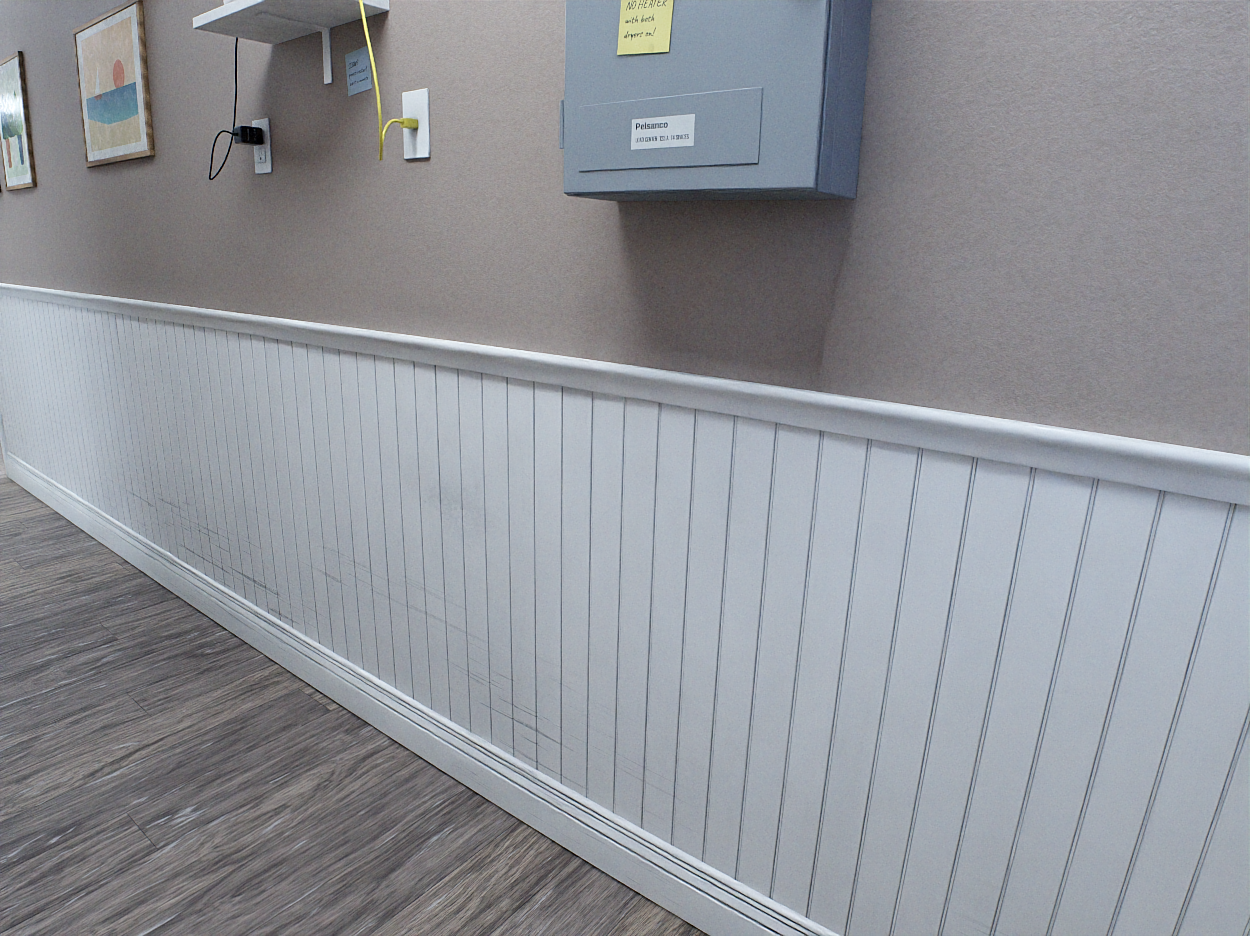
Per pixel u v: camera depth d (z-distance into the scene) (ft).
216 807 4.941
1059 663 2.796
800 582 3.399
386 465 5.138
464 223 4.230
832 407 3.084
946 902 3.269
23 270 9.277
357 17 4.394
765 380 3.306
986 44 2.529
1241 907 2.543
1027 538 2.778
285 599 6.454
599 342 3.818
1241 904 2.542
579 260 3.791
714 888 4.047
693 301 3.444
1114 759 2.730
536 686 4.661
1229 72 2.144
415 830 4.846
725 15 2.666
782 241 3.130
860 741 3.370
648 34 2.862
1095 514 2.622
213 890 4.275
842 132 2.700
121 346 7.644
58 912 4.026
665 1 2.791
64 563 8.583
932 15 2.611
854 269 2.973
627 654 4.130
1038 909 3.010
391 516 5.223
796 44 2.537
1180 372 2.385
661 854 4.246
